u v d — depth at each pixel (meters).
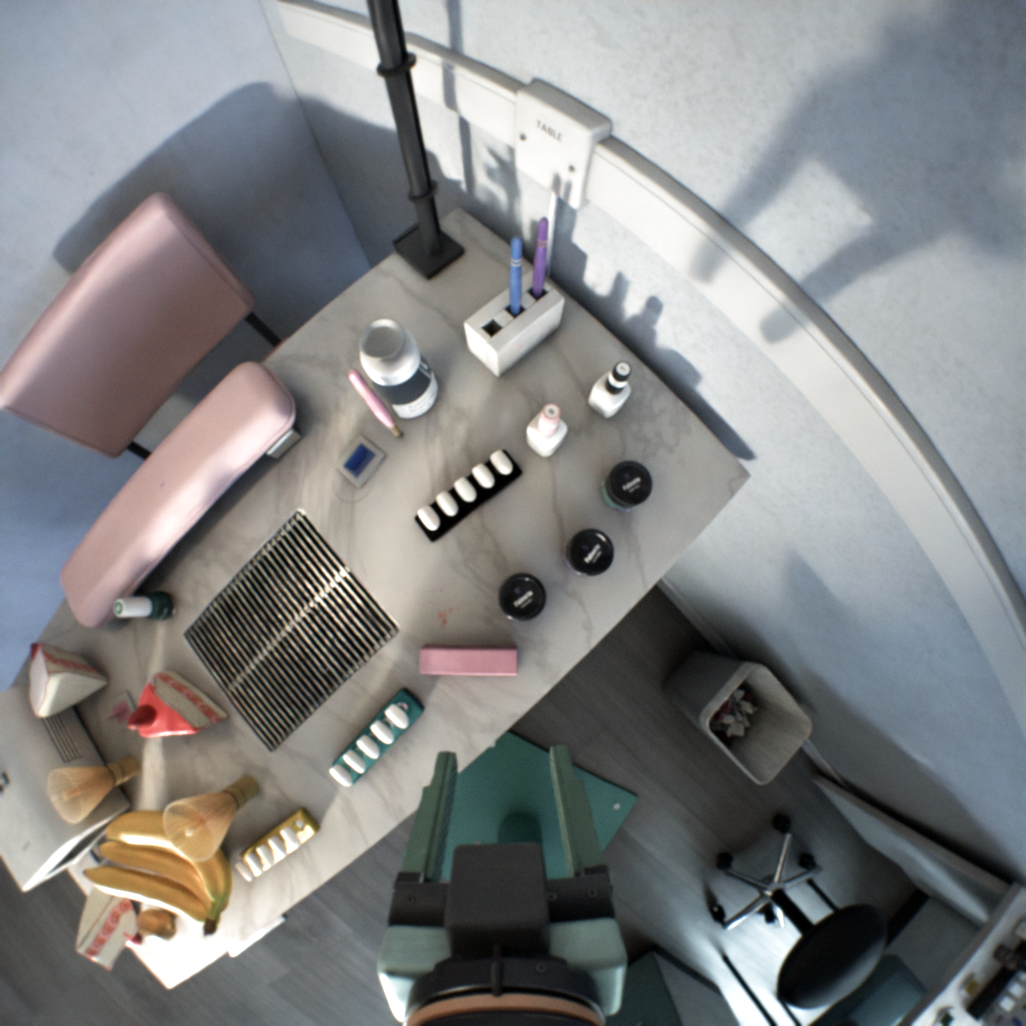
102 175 0.416
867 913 0.645
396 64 0.230
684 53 0.182
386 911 1.044
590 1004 0.085
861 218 0.187
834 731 0.832
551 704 1.141
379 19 0.191
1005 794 0.365
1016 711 0.272
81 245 0.471
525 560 0.430
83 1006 0.861
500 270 0.473
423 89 0.341
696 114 0.215
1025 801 0.327
